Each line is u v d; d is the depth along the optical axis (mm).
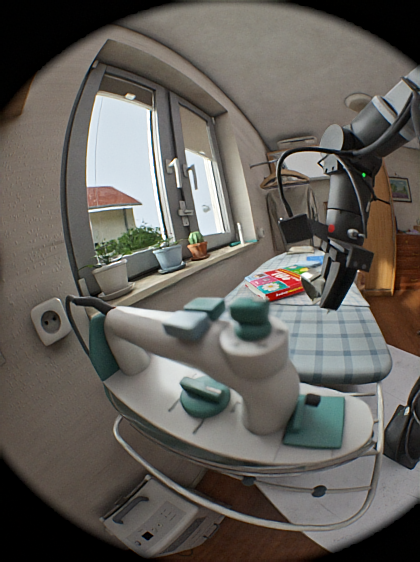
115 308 131
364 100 531
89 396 220
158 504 130
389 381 175
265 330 64
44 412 109
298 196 1371
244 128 1148
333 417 72
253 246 1121
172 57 260
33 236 147
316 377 176
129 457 237
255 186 1254
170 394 122
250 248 1069
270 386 63
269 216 1594
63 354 195
